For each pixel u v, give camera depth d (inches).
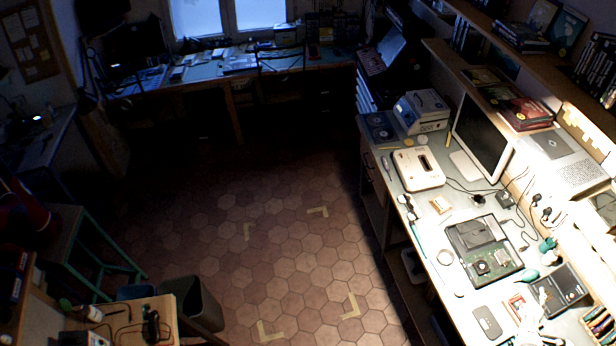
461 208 57.80
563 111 49.11
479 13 52.78
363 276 77.26
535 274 47.92
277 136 106.58
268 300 65.03
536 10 48.36
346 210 91.43
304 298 68.38
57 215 29.59
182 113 98.39
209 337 44.23
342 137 114.39
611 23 38.16
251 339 56.63
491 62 63.62
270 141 103.92
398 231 83.03
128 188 70.83
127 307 28.99
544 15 47.12
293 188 92.10
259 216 81.55
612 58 33.51
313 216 86.80
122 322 26.89
